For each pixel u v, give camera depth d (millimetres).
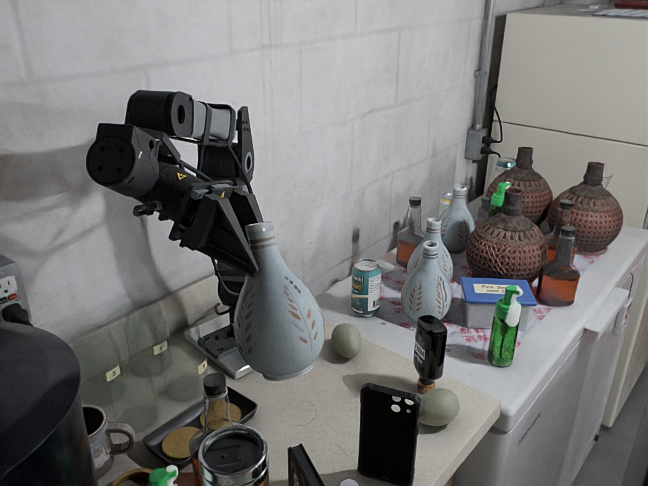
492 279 1358
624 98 1782
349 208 1640
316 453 941
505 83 1997
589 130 1876
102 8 940
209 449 724
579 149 1915
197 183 694
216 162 979
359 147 1596
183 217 694
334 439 969
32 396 570
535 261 1394
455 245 1605
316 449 949
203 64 1122
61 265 1010
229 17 1139
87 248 1039
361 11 1443
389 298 1429
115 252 1087
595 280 1512
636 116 1777
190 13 1069
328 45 1384
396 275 1533
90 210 1023
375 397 844
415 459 930
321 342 711
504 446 1126
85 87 955
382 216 1790
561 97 1897
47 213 964
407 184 1854
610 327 1671
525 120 1995
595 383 1742
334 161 1527
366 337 1283
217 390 796
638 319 1976
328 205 1560
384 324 1328
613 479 2016
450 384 1094
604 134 1851
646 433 1119
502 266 1391
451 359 1213
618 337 1842
